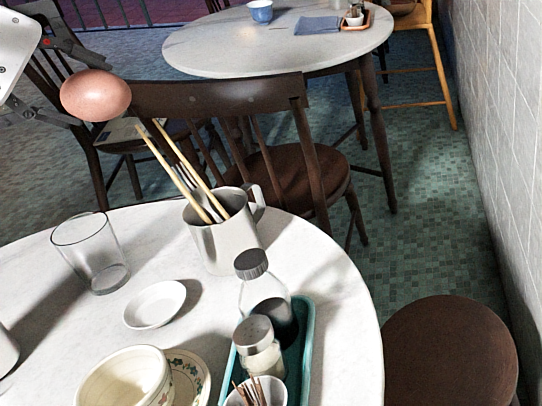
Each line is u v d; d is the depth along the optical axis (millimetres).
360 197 1956
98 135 1582
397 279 1580
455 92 2782
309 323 576
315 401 514
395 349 884
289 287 649
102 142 1530
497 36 1283
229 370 526
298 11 1766
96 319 608
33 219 1872
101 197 1589
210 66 1326
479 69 1695
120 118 1667
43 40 475
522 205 1124
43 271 680
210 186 1698
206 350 569
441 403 796
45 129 2493
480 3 1547
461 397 805
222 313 614
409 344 892
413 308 962
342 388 526
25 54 455
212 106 955
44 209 1925
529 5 913
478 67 1717
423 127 2438
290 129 2447
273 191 1308
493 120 1465
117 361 488
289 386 527
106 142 1530
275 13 1749
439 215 1850
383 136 1679
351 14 1564
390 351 881
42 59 3360
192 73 1321
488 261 1640
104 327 598
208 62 1351
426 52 3338
